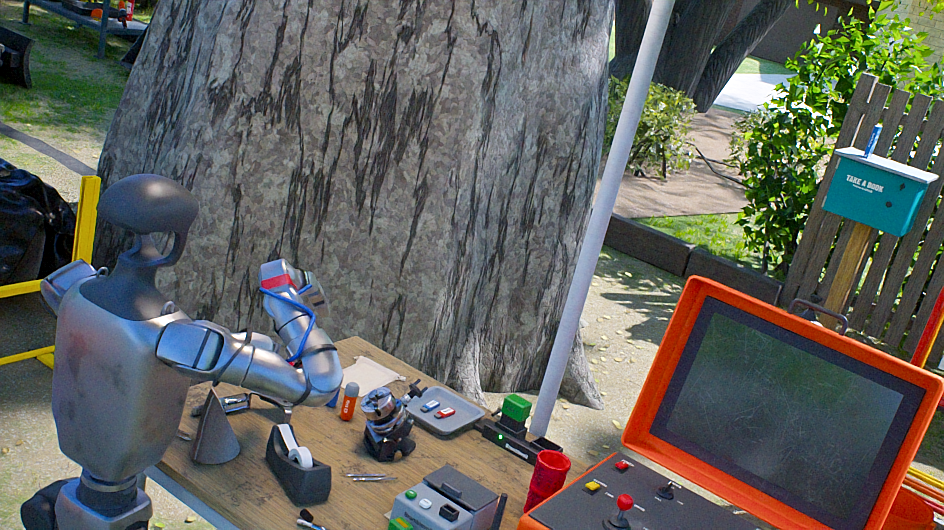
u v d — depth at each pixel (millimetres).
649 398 1917
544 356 4125
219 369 1436
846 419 1754
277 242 3479
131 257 1480
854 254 5451
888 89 5648
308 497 1649
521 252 3895
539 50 3629
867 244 5480
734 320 1867
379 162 3462
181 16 3813
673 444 1902
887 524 3371
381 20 3372
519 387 4085
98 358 1454
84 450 1523
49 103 6371
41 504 1644
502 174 3671
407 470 1834
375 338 3572
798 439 1790
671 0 1804
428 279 3524
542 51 3641
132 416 1460
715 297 1899
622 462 1805
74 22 9075
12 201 3533
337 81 3387
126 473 1525
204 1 3673
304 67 3340
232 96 3344
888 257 5775
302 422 1902
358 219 3506
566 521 1590
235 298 3476
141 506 1602
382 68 3404
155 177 1439
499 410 2101
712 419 1869
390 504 1717
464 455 1936
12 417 3040
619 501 1587
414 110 3396
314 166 3437
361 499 1710
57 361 1509
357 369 2155
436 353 3639
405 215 3477
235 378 1449
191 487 1638
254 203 3407
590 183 4007
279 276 1545
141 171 3913
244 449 1766
